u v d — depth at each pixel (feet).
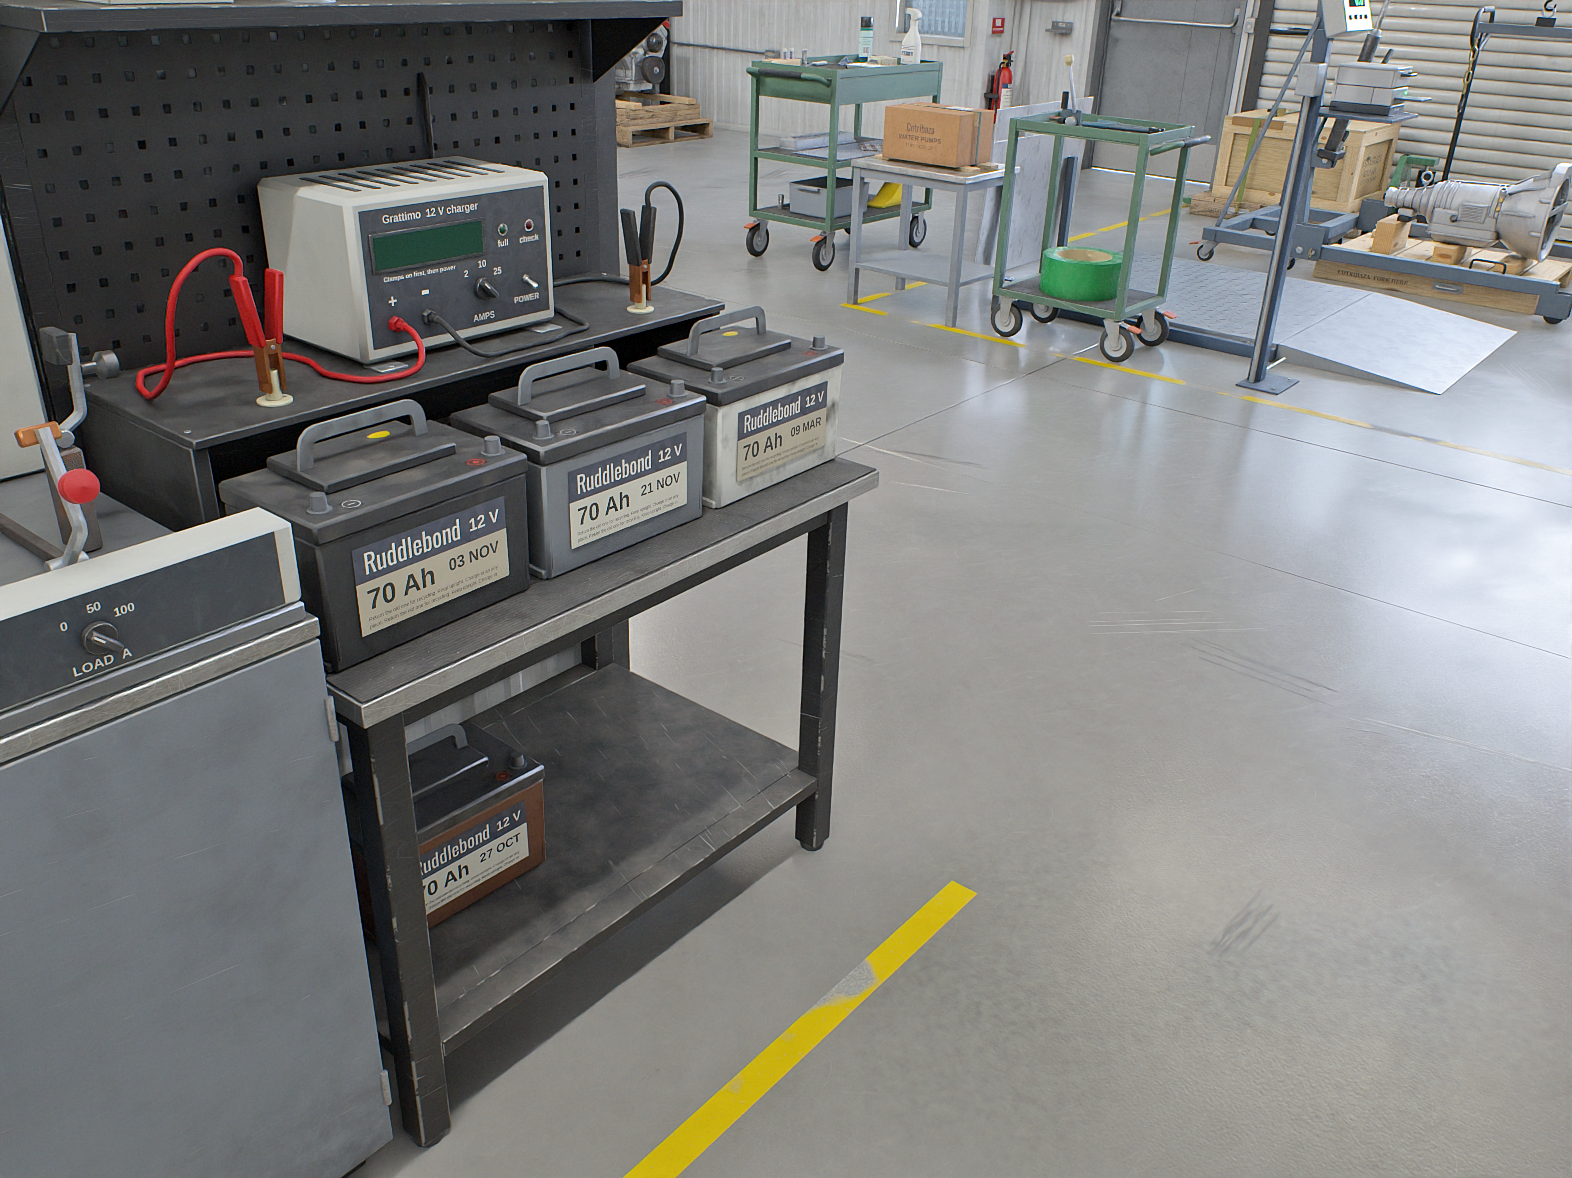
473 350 5.451
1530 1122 5.782
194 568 3.746
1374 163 24.730
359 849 5.568
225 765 4.018
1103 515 11.835
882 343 16.663
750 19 33.122
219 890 4.143
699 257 20.748
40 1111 3.880
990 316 18.073
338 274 5.225
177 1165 4.350
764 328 6.230
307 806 4.317
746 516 5.783
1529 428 14.502
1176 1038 6.156
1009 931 6.785
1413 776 8.211
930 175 16.857
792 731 8.425
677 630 9.594
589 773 7.023
